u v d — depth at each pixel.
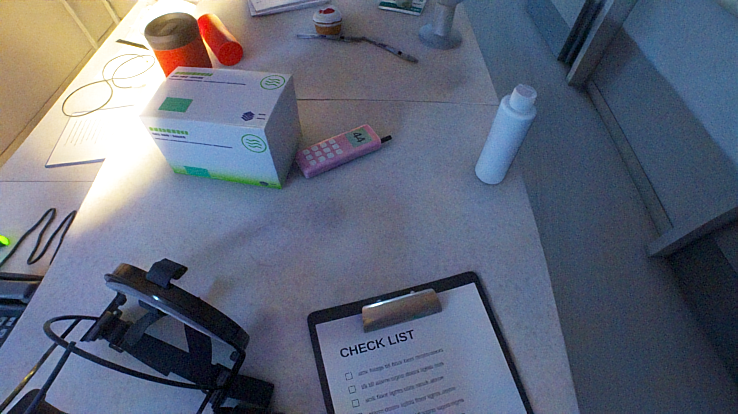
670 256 1.619
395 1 0.814
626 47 1.950
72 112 0.970
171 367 0.366
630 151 1.942
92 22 2.347
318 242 0.483
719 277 1.375
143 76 1.066
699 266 1.462
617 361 1.376
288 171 0.546
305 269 0.461
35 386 0.366
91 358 0.254
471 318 0.428
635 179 1.904
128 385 0.371
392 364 0.396
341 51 0.725
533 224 0.509
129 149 0.566
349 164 0.557
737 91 1.351
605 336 1.435
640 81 1.853
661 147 1.720
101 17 2.427
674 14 1.625
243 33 0.764
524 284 0.458
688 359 1.383
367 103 0.636
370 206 0.517
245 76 0.475
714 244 1.396
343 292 0.446
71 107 0.982
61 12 2.107
